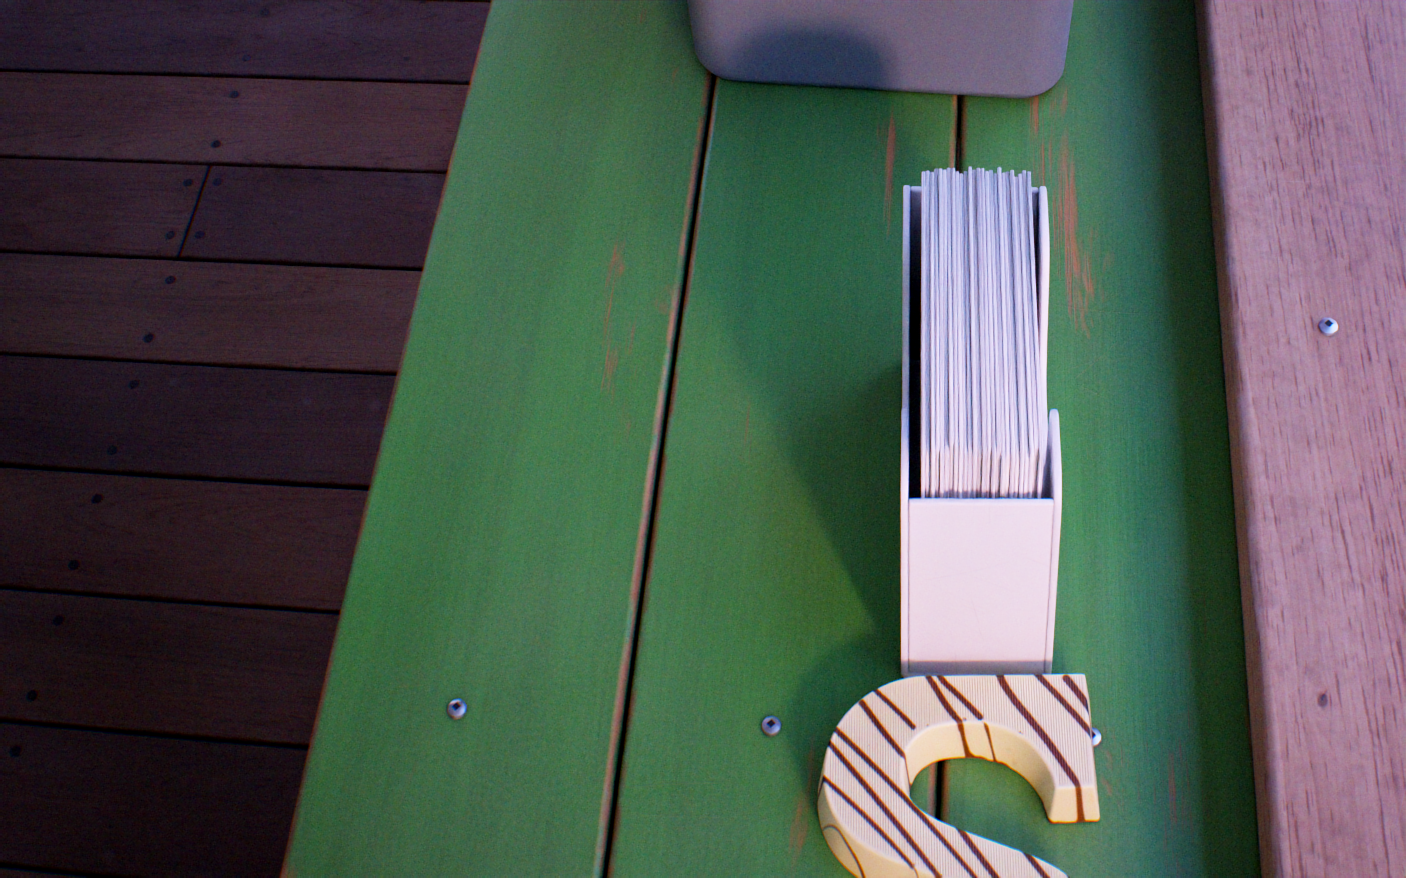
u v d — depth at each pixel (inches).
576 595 35.99
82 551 84.45
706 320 40.27
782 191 42.63
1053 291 41.08
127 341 92.15
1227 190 40.06
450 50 105.72
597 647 35.31
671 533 36.95
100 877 75.03
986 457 32.80
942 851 32.32
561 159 43.02
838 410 38.93
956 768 34.06
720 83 44.69
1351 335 37.70
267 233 96.88
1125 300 40.98
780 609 35.98
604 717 34.41
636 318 40.24
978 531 33.25
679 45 45.44
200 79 103.75
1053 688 34.37
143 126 101.37
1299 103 41.71
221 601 83.30
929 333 34.43
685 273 41.44
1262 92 41.88
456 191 42.31
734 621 35.78
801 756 34.09
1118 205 42.69
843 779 33.10
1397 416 36.49
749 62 44.21
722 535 36.97
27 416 88.99
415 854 32.55
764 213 42.20
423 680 34.70
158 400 89.97
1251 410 36.48
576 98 44.24
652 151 43.26
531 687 34.73
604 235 41.65
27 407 89.32
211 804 77.09
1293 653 33.20
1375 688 32.80
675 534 36.94
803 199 42.50
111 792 77.11
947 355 34.11
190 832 76.24
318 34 106.24
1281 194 40.01
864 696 34.90
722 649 35.40
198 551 84.80
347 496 87.07
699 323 40.22
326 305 94.09
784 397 39.09
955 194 36.59
